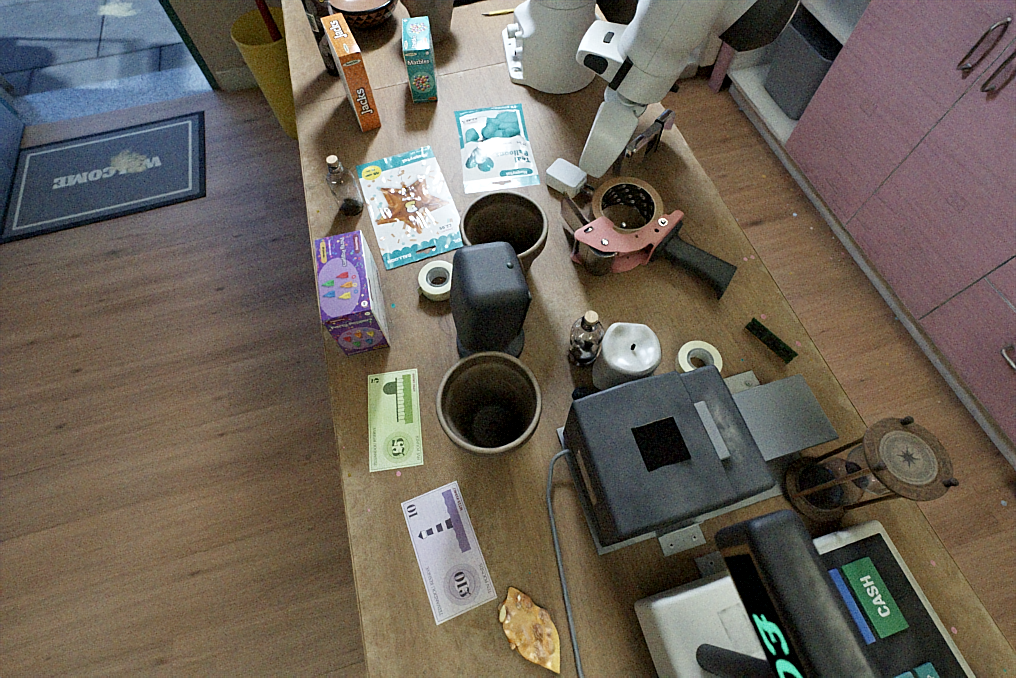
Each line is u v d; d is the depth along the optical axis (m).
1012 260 1.267
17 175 2.110
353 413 0.632
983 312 1.364
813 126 1.760
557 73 0.875
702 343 0.644
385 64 0.955
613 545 0.550
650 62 0.591
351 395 0.643
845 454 0.592
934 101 1.351
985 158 1.268
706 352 0.642
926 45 1.336
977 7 1.209
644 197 0.716
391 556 0.553
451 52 0.967
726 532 0.291
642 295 0.702
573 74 0.880
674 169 0.811
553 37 0.826
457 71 0.939
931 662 0.458
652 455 0.472
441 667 0.504
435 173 0.816
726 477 0.469
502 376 0.581
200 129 2.218
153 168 2.112
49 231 1.965
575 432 0.526
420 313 0.697
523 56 0.875
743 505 0.566
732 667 0.348
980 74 1.235
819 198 1.904
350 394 0.644
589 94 0.900
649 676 0.496
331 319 0.584
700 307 0.690
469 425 0.608
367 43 0.987
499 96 0.903
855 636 0.237
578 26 0.813
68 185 2.077
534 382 0.539
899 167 1.490
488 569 0.545
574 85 0.895
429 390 0.644
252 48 1.787
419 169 0.820
